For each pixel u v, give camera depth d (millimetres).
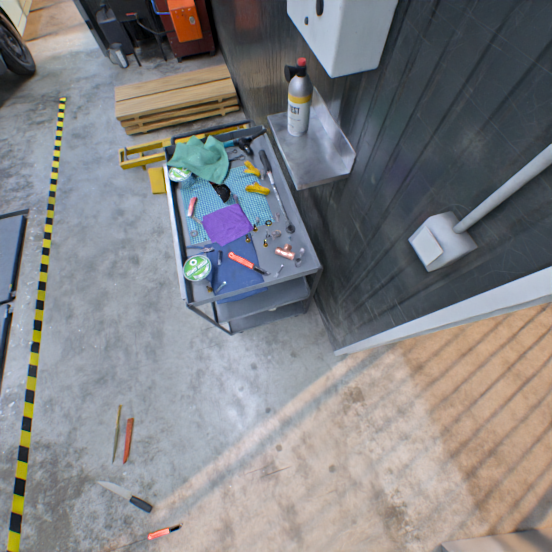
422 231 398
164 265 1801
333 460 1295
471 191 345
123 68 2885
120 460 1324
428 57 352
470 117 318
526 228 291
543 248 280
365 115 534
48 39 3220
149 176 2046
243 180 1051
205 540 1183
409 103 408
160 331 1603
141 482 1282
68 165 2255
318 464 1290
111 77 2816
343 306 1067
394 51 408
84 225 1971
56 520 1230
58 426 1399
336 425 1359
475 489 1230
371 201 608
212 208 995
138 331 1607
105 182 2154
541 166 247
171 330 1603
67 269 1812
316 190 986
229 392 1443
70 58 3012
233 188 1034
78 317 1659
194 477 1284
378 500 1224
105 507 1245
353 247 791
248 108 2113
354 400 1406
